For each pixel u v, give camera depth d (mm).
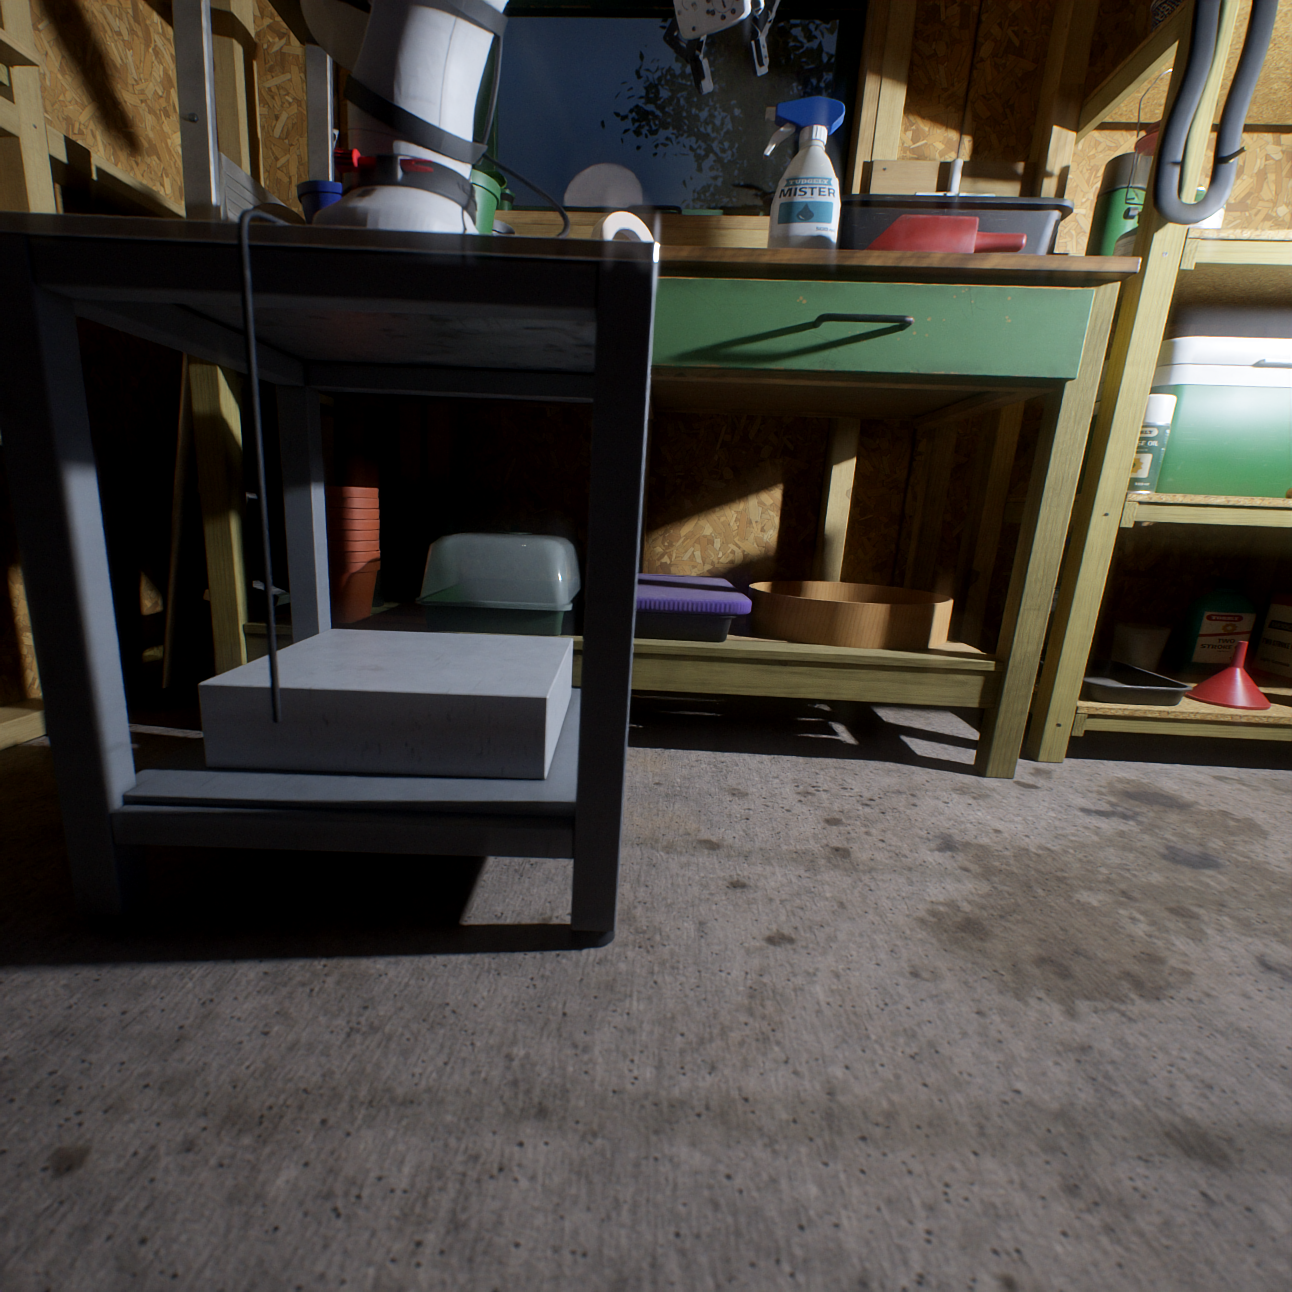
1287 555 1498
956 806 990
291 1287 357
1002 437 1429
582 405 1474
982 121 1397
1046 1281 374
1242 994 613
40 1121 444
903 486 1578
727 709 1426
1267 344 1103
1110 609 1620
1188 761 1224
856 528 1607
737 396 1266
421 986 581
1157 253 991
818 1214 405
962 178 1348
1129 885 792
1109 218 1252
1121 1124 475
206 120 1025
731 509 1612
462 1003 563
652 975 606
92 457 564
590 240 493
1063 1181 432
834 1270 376
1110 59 1360
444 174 650
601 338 509
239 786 646
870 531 1607
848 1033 548
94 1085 472
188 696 1362
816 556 1597
